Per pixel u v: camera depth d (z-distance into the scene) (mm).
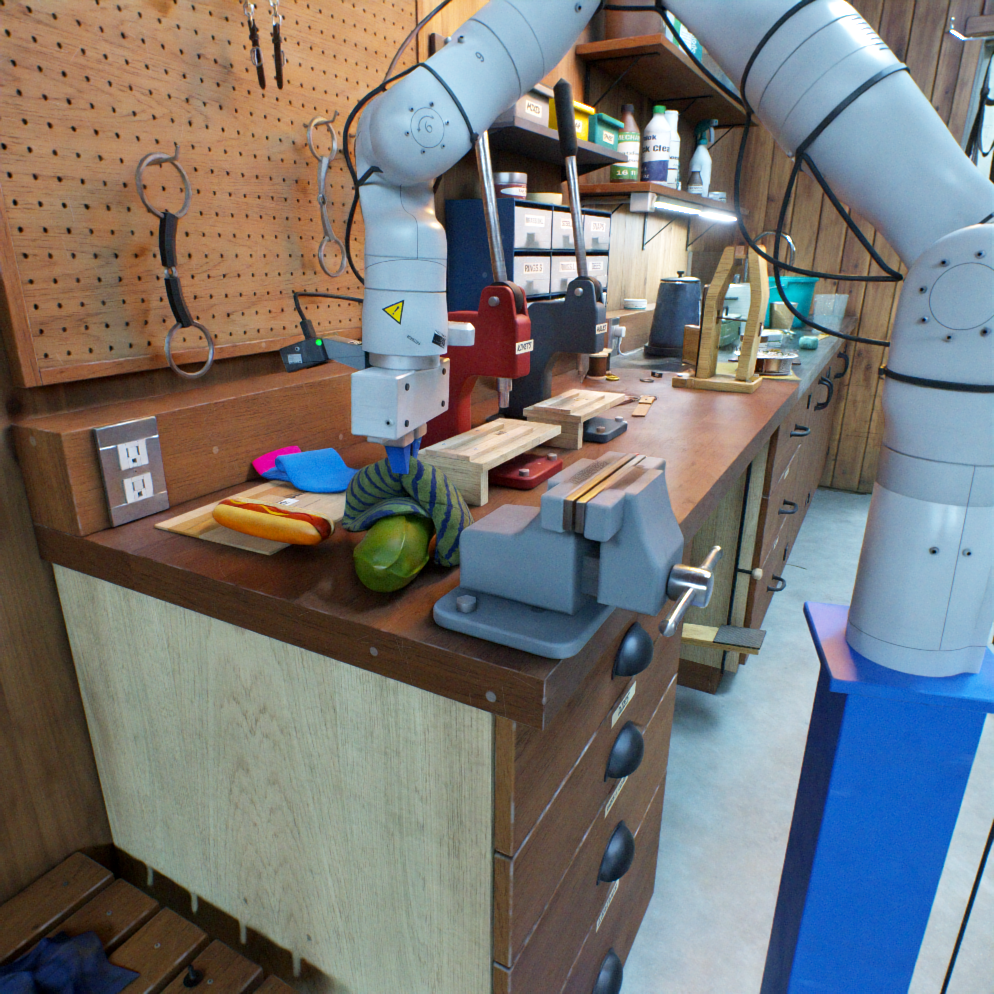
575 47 1783
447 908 661
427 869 659
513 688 531
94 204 788
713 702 2008
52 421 774
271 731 715
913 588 543
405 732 619
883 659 571
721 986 1230
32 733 850
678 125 2601
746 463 1175
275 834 767
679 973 1251
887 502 548
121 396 877
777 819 1594
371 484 702
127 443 783
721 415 1359
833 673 562
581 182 1948
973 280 469
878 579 563
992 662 578
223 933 892
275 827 763
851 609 603
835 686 555
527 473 927
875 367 3571
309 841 740
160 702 803
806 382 1832
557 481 546
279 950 836
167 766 838
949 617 540
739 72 575
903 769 584
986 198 517
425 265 583
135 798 901
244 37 919
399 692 608
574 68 1797
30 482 781
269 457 973
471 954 664
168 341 856
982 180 519
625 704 855
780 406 1446
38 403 792
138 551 730
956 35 1858
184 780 828
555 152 1580
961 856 1498
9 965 756
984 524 515
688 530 862
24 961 765
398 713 616
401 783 641
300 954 816
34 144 725
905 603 549
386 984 748
